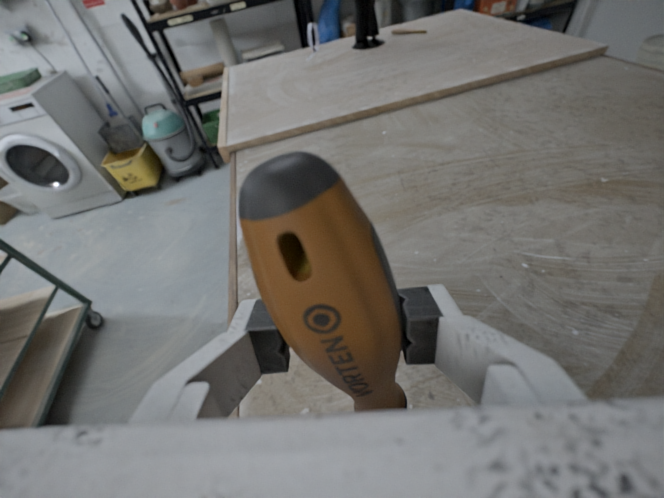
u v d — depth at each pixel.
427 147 0.546
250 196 0.055
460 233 0.393
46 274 1.284
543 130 0.522
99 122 2.334
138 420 0.056
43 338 1.354
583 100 0.568
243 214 0.058
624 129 0.486
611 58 0.671
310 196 0.053
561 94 0.597
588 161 0.447
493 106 0.610
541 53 0.710
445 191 0.455
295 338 0.066
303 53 1.062
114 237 2.057
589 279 0.319
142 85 2.317
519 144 0.506
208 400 0.061
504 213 0.404
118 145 2.242
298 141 0.647
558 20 2.352
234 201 0.531
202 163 2.405
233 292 0.389
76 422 1.217
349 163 0.553
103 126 2.219
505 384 0.054
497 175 0.460
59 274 1.883
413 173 0.499
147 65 2.233
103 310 1.612
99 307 1.632
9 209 2.504
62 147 1.991
